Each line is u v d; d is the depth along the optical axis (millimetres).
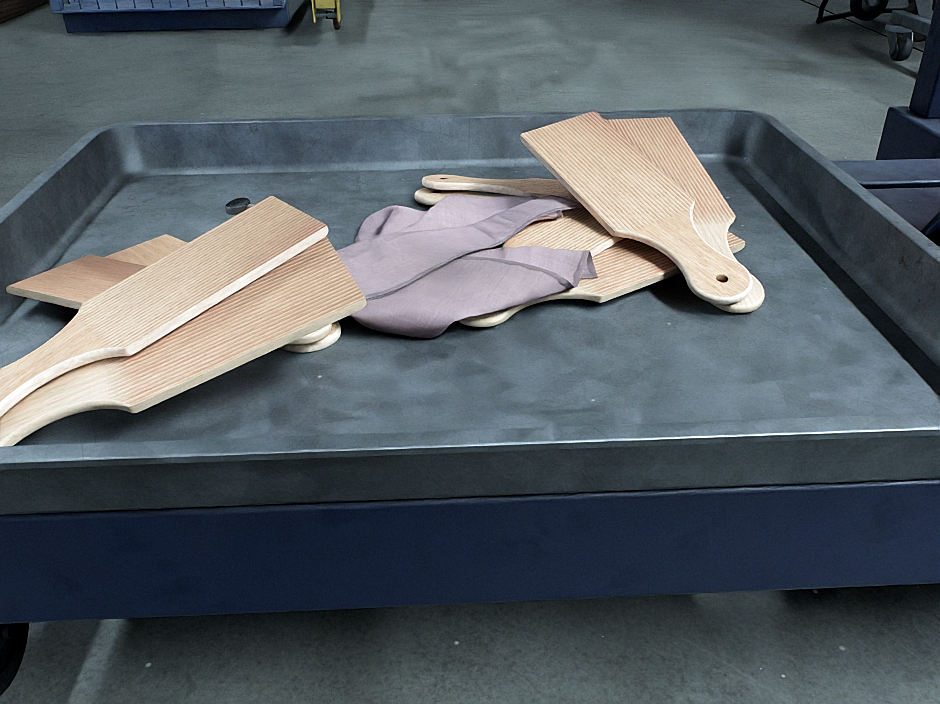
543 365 476
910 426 354
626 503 390
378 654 524
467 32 2199
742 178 733
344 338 503
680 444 351
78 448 346
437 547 399
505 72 1821
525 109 1572
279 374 470
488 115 755
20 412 413
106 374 421
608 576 414
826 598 560
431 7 2528
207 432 424
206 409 442
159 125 743
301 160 759
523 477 373
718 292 514
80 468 354
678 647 527
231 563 398
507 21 2326
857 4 2263
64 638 537
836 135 1421
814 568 419
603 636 535
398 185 725
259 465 359
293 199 698
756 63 1875
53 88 1733
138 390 408
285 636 537
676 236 549
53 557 390
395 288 507
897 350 487
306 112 1566
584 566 410
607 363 477
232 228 488
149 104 1622
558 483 377
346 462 360
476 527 394
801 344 493
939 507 401
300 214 481
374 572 405
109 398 408
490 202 639
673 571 415
